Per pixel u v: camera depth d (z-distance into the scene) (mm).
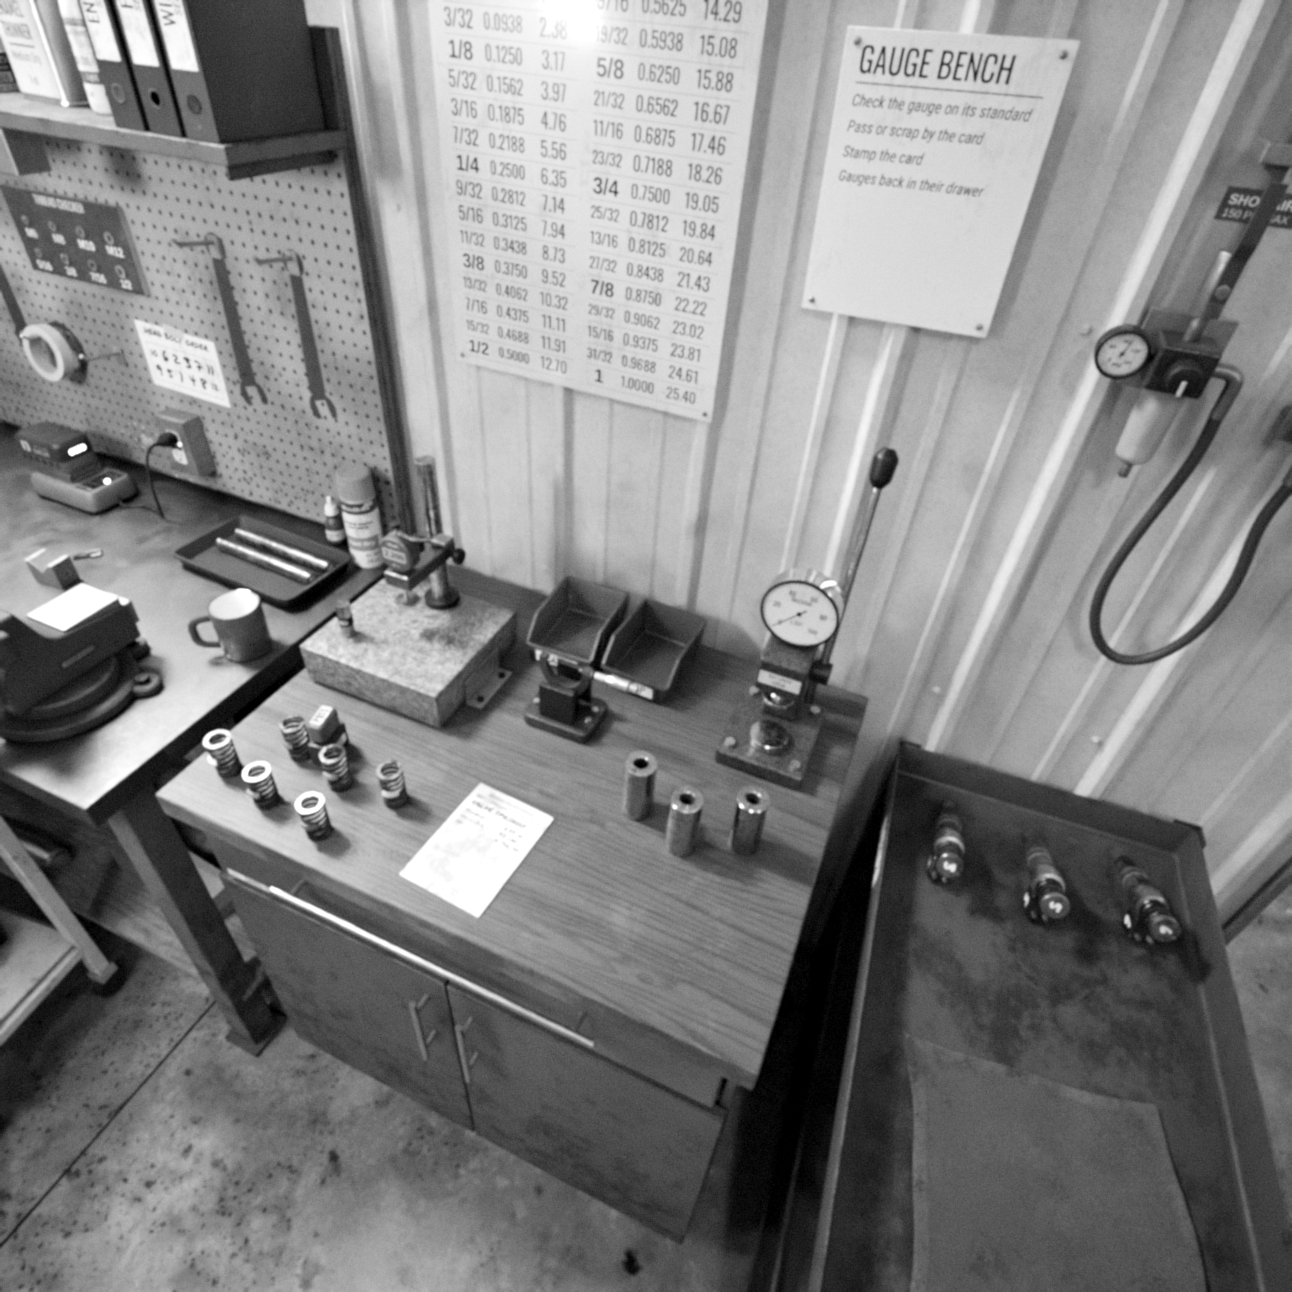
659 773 1198
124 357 1605
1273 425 938
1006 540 1147
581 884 1040
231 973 1537
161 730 1202
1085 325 954
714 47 926
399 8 1050
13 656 1074
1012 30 831
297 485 1618
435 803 1128
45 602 1420
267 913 1265
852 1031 975
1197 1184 897
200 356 1514
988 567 1182
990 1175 888
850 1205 860
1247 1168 900
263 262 1246
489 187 1131
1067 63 812
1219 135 800
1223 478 987
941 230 941
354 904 1099
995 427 1064
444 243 1234
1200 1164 913
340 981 1314
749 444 1218
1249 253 780
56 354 1604
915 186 926
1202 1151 924
